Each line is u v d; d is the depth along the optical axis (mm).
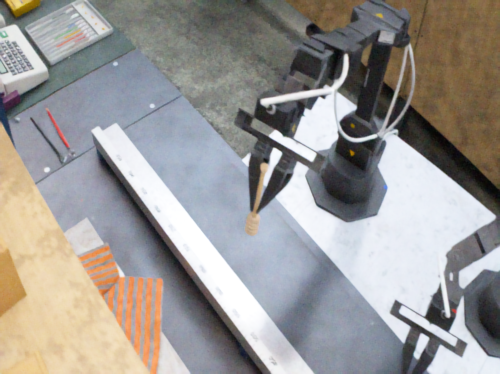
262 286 1060
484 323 1145
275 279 1069
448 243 1274
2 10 1552
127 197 1166
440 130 2329
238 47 2914
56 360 423
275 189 808
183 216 1081
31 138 1254
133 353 429
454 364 1104
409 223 1302
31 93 1340
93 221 1130
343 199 1312
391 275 1221
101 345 432
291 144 1426
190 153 1237
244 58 2863
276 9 3130
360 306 1041
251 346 922
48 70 1389
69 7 1535
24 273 464
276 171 799
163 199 1102
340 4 2507
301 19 3085
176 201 1101
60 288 458
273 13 3105
